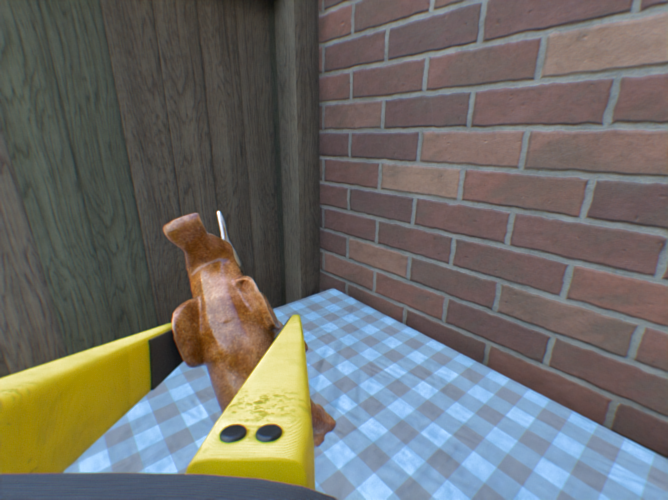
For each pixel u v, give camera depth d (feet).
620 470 1.577
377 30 2.595
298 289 3.690
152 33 2.463
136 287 2.807
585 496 1.461
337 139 3.157
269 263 3.669
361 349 2.467
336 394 2.032
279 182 3.499
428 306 2.791
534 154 1.991
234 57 2.897
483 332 2.474
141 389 0.407
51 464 0.279
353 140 3.013
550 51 1.832
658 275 1.700
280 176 3.490
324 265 3.710
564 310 2.049
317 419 0.560
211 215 3.098
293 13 2.843
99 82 2.325
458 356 2.396
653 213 1.665
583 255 1.917
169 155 2.738
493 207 2.231
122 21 2.326
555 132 1.892
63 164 2.301
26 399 0.259
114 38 2.317
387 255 3.003
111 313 2.720
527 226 2.102
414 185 2.644
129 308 2.807
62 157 2.289
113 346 0.381
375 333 2.670
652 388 1.814
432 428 1.798
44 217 2.296
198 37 2.674
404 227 2.801
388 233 2.941
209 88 2.812
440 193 2.494
